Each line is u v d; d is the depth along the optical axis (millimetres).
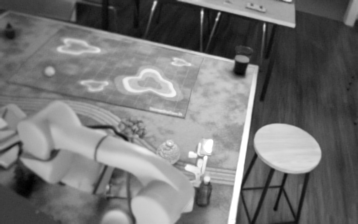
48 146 573
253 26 4477
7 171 1045
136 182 1136
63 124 578
